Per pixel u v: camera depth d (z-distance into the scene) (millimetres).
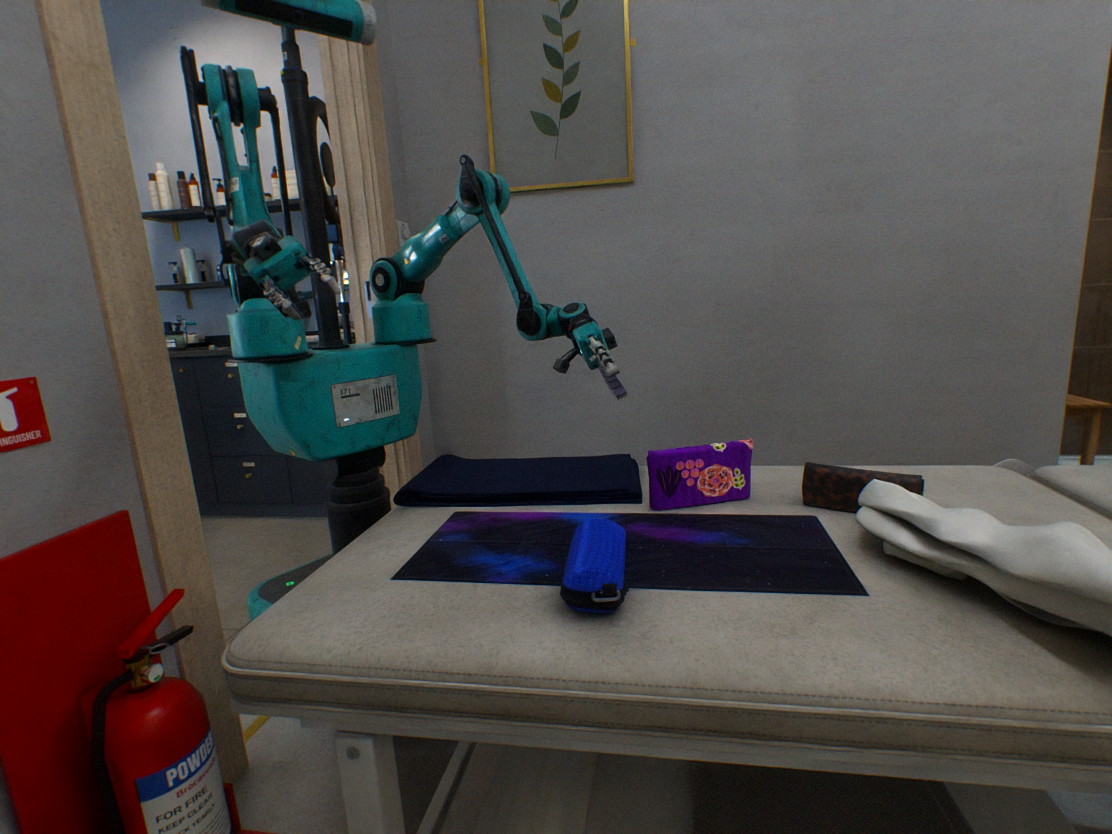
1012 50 1721
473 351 2193
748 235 1948
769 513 886
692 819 841
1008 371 1906
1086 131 1733
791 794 851
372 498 1467
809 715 516
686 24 1846
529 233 2066
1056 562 517
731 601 643
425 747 1283
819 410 2031
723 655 560
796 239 1926
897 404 1984
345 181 1856
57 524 883
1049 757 488
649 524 866
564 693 550
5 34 824
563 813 787
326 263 1393
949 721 492
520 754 874
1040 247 1816
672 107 1903
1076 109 1726
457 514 949
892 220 1868
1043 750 488
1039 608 564
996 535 619
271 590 1533
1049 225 1800
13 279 829
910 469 1066
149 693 872
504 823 757
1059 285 1830
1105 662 518
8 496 818
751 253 1959
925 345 1930
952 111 1778
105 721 815
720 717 531
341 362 1330
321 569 796
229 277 1187
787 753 541
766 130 1873
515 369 2181
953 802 827
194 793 889
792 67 1823
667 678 543
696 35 1848
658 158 1943
